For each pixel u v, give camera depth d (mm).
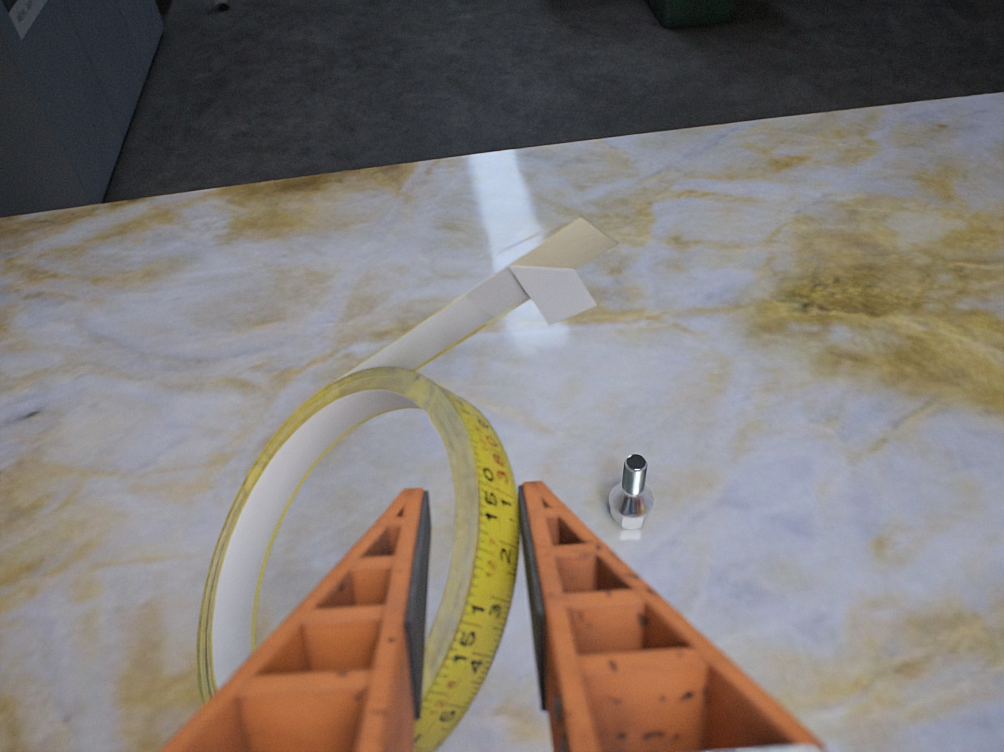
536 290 168
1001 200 590
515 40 2664
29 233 623
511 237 587
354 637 109
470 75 2509
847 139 656
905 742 335
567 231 157
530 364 498
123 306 556
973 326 502
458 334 179
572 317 525
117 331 539
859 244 562
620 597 111
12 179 1935
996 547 395
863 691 351
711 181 623
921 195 599
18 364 522
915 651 362
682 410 467
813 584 387
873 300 522
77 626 391
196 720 88
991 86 2320
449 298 544
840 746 335
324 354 513
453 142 2239
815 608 379
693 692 96
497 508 144
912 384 471
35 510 440
